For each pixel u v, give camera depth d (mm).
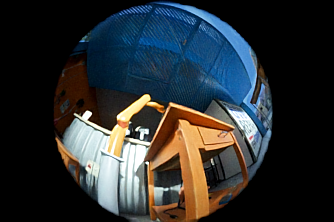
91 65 897
